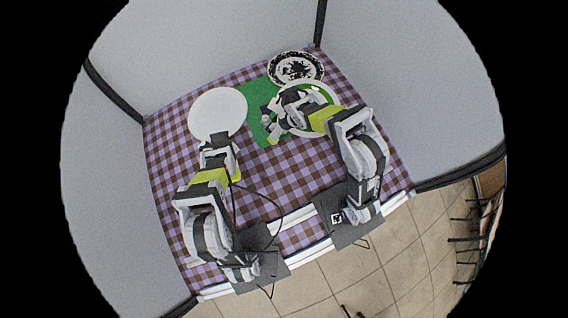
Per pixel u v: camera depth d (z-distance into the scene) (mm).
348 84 804
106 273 227
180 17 440
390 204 613
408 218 1343
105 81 435
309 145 721
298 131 712
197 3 422
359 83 746
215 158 496
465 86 273
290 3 582
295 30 742
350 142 336
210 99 780
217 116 754
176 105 789
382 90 632
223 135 508
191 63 664
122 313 163
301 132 711
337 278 1235
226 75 828
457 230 1264
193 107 758
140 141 714
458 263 1109
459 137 371
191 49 600
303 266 1271
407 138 616
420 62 396
